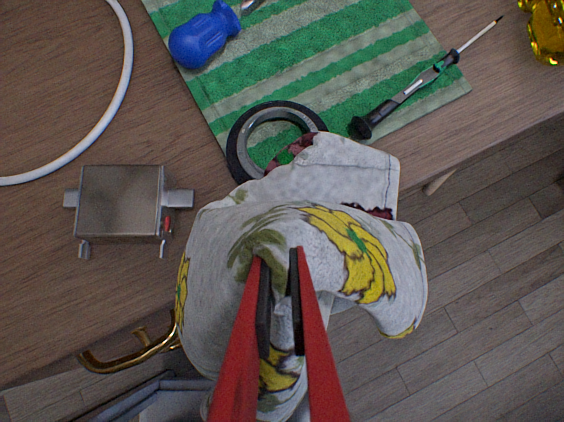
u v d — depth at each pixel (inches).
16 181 10.41
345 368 37.63
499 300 39.03
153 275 10.04
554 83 11.26
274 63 11.22
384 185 10.29
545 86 11.24
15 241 10.24
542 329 38.37
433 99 10.96
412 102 10.93
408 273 7.62
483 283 39.42
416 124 10.97
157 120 11.01
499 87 11.23
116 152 10.80
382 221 8.72
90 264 10.10
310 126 10.41
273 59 11.25
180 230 10.30
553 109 11.07
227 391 2.25
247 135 10.19
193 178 10.62
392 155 10.76
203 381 32.30
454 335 38.29
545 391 37.05
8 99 11.18
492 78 11.30
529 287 39.31
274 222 4.34
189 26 10.27
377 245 6.62
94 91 11.23
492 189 41.65
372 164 10.08
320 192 9.79
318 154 9.27
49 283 9.99
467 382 37.30
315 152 9.26
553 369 37.50
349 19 11.55
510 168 42.19
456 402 36.89
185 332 8.17
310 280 3.41
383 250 6.77
